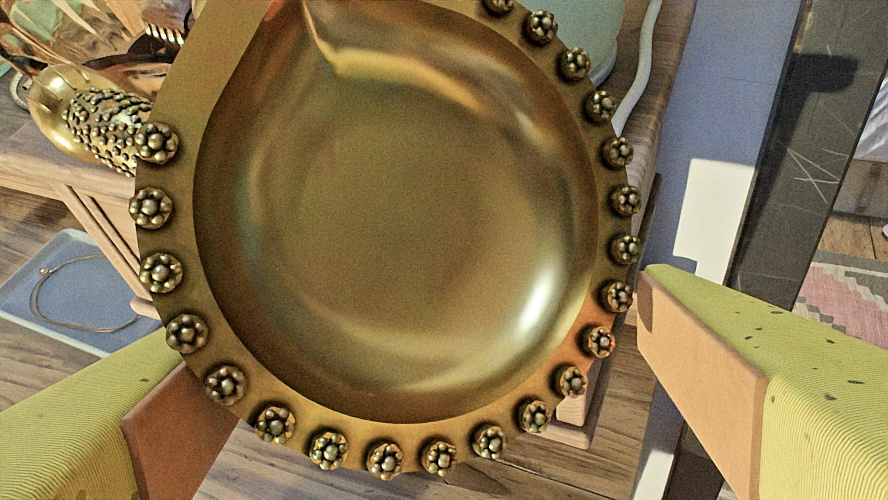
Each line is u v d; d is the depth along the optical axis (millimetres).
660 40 302
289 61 89
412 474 470
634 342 521
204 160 79
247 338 80
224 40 79
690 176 463
